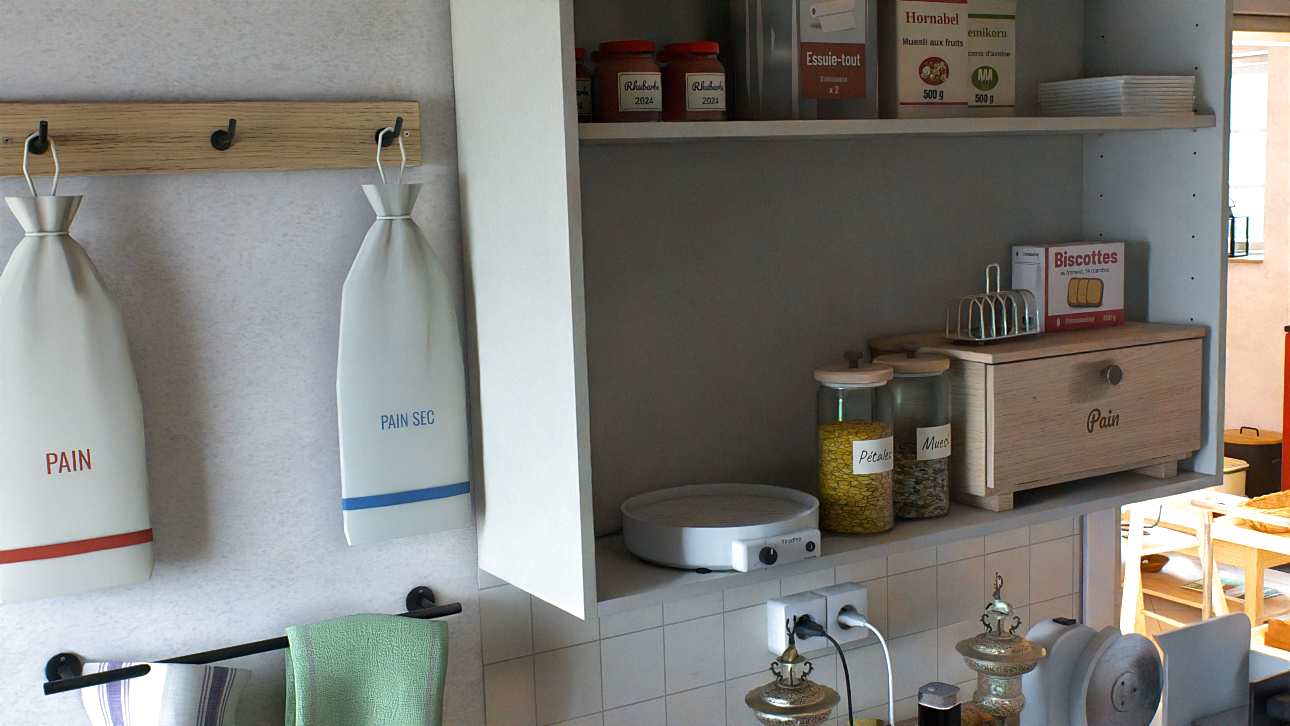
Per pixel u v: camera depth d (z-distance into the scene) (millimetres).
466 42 1812
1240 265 7479
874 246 2218
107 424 1629
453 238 1880
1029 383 2054
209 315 1728
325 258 1794
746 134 1762
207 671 1699
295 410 1794
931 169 2262
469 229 1861
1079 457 2122
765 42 1907
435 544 1910
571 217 1636
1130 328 2253
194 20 1685
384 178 1777
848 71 1962
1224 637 2194
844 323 2203
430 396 1828
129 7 1647
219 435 1748
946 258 2297
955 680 2426
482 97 1789
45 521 1605
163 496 1721
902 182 2234
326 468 1822
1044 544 2503
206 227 1716
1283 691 2118
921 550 2356
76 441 1614
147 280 1687
